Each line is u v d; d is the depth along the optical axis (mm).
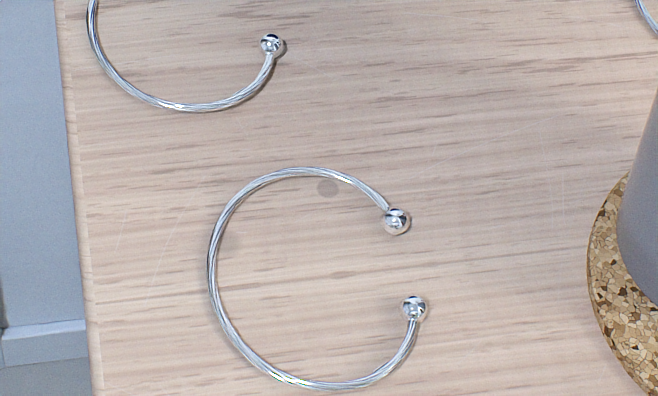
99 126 410
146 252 387
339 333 377
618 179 415
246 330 376
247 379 367
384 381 370
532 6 452
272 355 372
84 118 411
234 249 390
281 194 402
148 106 416
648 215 362
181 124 413
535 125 424
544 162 416
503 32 445
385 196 405
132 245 388
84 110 413
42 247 1022
